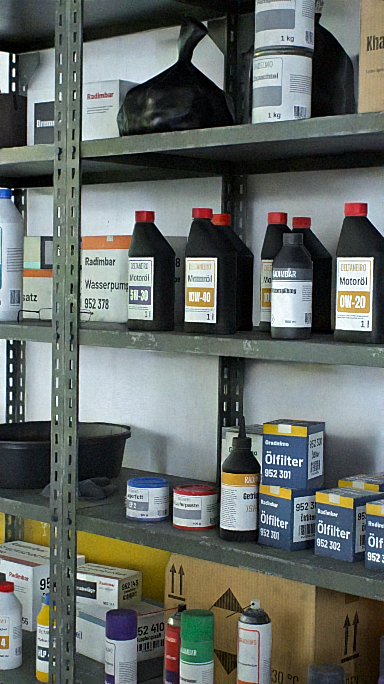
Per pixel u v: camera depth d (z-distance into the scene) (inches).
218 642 99.53
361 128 77.35
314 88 90.70
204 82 95.37
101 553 126.32
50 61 129.87
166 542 90.40
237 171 110.48
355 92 102.74
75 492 97.19
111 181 122.05
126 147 92.25
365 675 98.14
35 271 118.88
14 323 105.24
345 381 104.24
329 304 100.60
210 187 114.43
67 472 97.75
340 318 82.01
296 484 85.20
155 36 118.92
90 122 107.26
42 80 130.86
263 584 96.14
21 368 134.62
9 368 132.76
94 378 126.35
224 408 112.50
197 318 91.48
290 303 84.38
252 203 110.91
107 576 114.72
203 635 91.20
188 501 91.68
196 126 93.11
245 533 87.55
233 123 95.64
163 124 92.70
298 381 107.77
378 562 79.65
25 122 113.40
